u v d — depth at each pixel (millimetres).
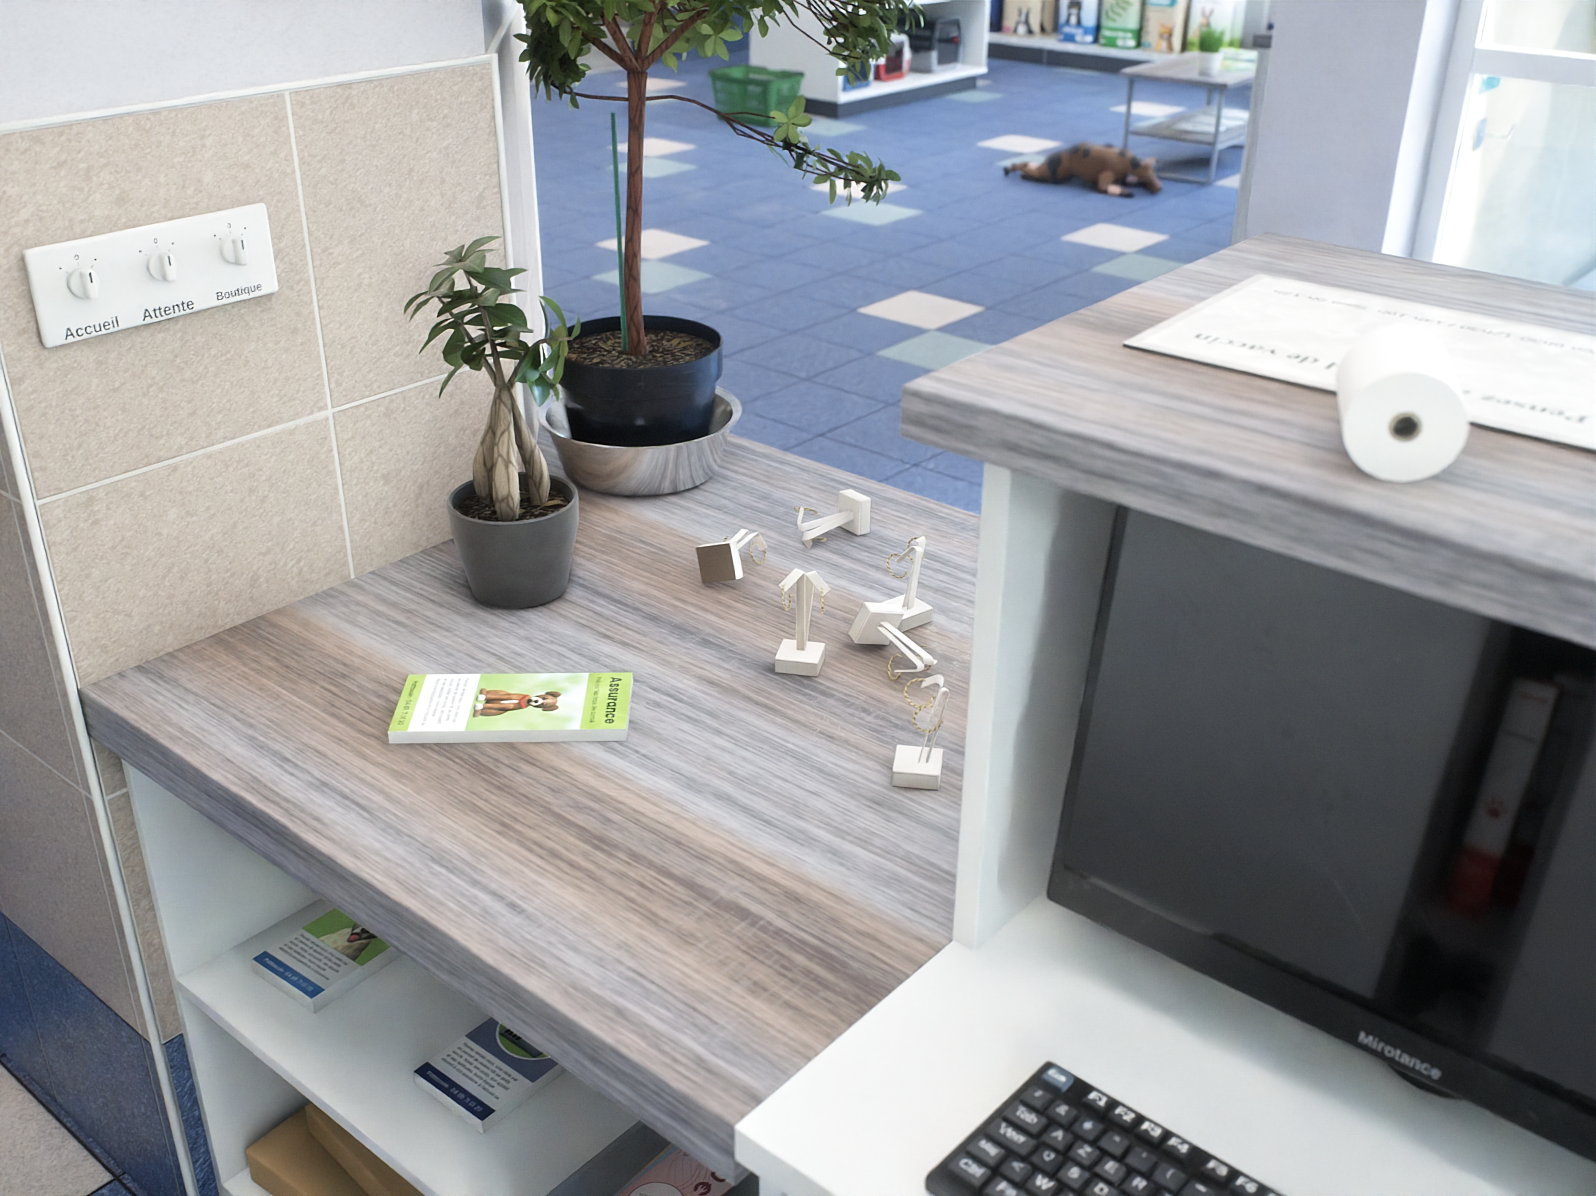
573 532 1621
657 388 1816
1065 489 1042
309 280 1536
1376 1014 949
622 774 1358
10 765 1665
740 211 6261
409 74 1552
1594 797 840
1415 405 799
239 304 1486
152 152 1376
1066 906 1083
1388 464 815
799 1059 1056
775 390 4416
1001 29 9909
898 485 3823
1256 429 883
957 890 1143
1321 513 798
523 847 1264
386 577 1691
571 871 1237
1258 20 9056
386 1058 1554
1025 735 1109
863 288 5316
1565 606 733
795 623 1605
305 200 1506
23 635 1505
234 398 1512
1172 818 1011
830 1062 1054
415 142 1581
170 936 1633
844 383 4472
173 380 1458
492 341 1545
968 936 1153
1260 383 951
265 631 1582
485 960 1144
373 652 1545
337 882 1260
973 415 920
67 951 1762
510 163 1794
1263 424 890
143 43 1349
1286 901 972
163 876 1604
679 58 9657
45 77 1296
